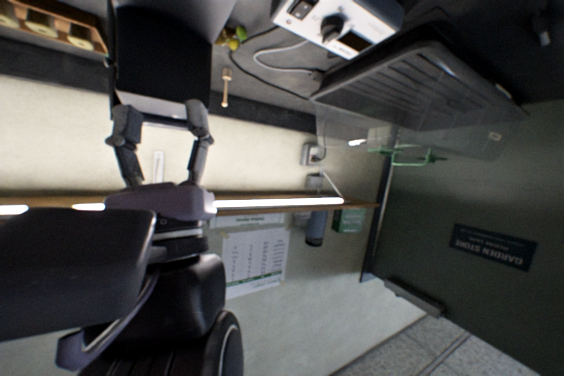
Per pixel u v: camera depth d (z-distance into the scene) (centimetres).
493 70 37.5
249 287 81.9
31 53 41.4
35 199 43.9
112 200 10.5
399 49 29.4
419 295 94.5
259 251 81.0
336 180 95.3
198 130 13.3
